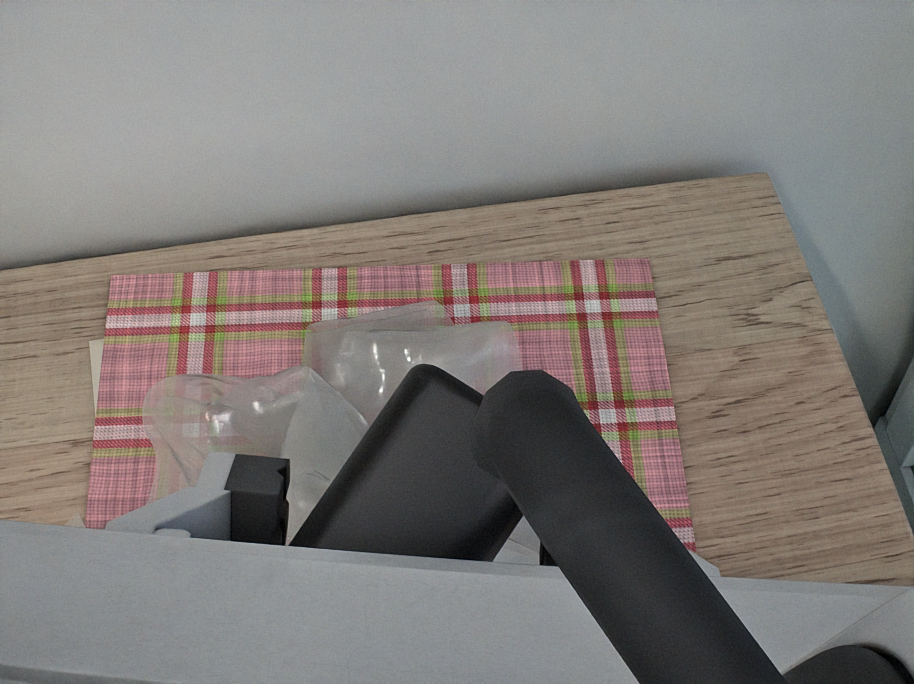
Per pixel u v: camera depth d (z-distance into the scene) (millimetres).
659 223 635
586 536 64
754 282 616
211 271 617
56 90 556
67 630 177
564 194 668
